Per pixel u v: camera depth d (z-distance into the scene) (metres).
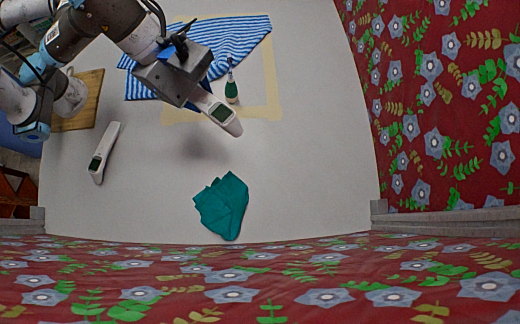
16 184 1.294
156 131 0.584
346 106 0.614
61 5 0.227
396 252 0.270
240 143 0.582
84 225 0.524
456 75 0.280
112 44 0.646
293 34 0.664
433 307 0.102
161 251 0.422
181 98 0.357
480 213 0.218
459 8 0.229
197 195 0.547
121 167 0.561
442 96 0.324
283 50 0.648
